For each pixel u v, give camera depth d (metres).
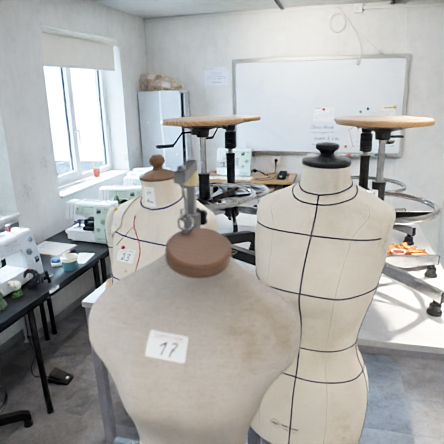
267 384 0.683
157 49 4.610
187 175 0.681
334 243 0.959
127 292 0.709
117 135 4.374
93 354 1.681
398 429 2.217
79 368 2.812
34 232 3.075
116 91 4.236
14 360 2.902
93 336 0.721
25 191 2.958
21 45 2.816
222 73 4.496
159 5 3.890
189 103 4.671
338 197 0.978
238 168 4.442
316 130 4.374
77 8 3.392
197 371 0.659
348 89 4.174
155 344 0.677
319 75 4.210
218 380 0.653
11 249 2.287
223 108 4.604
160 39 4.569
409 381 2.593
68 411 2.414
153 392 0.656
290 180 4.210
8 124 2.758
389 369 2.718
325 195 0.981
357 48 4.071
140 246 1.144
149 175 1.128
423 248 2.051
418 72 3.972
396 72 4.010
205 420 0.644
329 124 4.321
